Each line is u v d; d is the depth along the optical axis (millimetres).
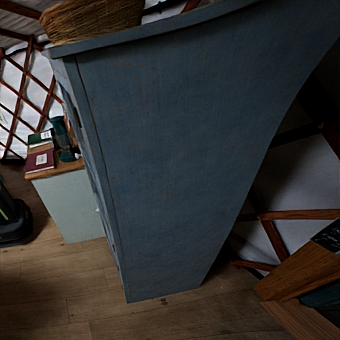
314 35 306
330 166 596
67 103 802
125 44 299
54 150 1377
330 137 543
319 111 537
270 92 360
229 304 1009
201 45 301
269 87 353
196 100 367
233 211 620
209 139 429
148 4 805
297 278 776
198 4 674
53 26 467
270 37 301
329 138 545
